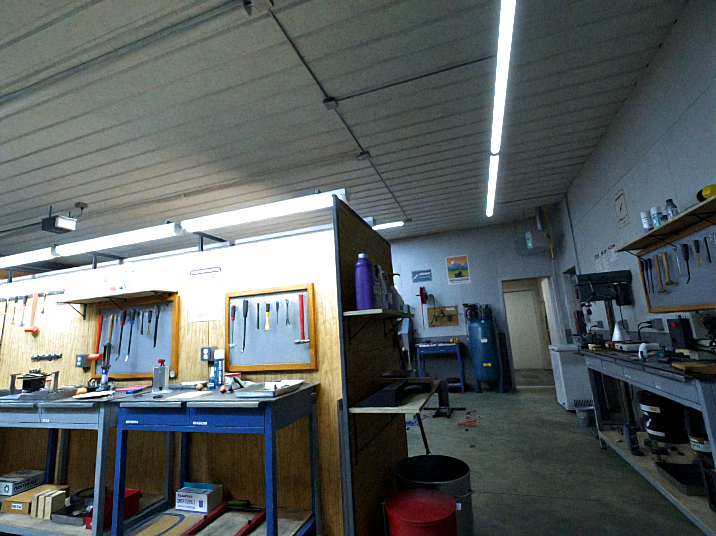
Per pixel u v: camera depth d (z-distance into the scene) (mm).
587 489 2505
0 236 5949
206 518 2056
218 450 2427
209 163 4024
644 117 3048
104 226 5834
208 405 1847
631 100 3231
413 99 3133
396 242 7809
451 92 3073
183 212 5447
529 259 6885
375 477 1869
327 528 2110
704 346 2021
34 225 5115
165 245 7171
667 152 2778
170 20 2217
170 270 2816
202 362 2582
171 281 2795
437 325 7233
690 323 2117
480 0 2239
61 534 2066
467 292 7162
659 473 2307
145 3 2096
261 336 2431
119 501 1987
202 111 3106
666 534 1938
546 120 3598
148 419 2000
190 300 2703
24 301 3275
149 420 1996
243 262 2602
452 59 2694
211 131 3438
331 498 2130
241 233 6706
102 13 2141
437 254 7477
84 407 2162
